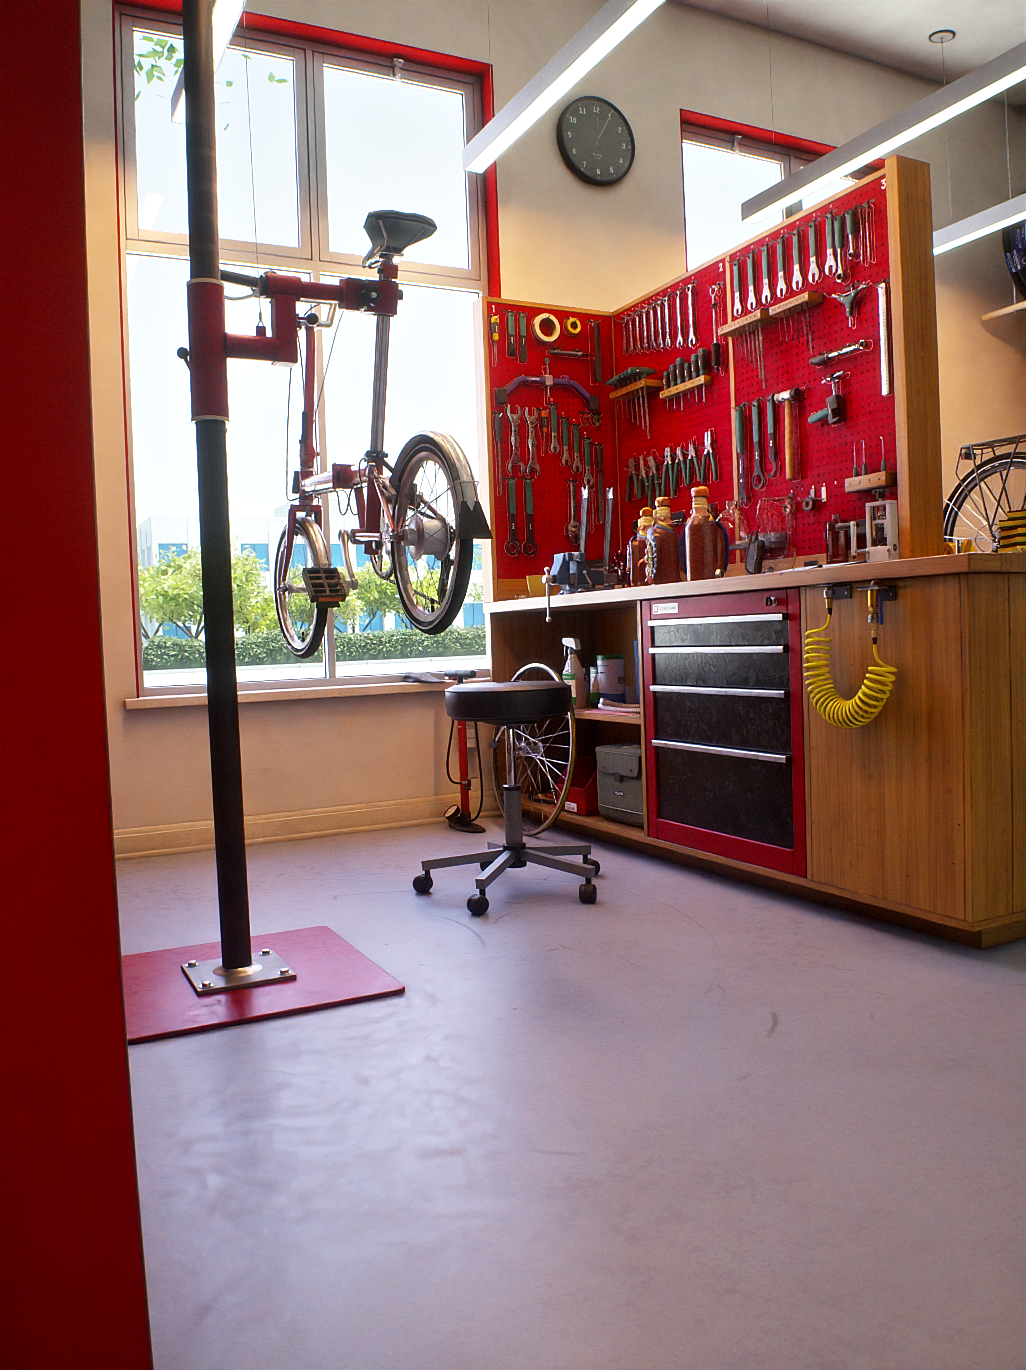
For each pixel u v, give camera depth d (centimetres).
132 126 375.4
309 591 242.6
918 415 301.4
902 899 237.8
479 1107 163.3
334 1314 112.5
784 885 288.7
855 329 318.0
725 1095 164.0
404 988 218.9
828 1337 105.3
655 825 326.2
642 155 462.0
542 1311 112.0
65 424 93.4
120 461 367.3
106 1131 96.1
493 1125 157.0
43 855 93.4
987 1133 146.8
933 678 226.9
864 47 508.4
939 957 226.8
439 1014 205.3
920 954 229.6
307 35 399.4
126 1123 96.9
